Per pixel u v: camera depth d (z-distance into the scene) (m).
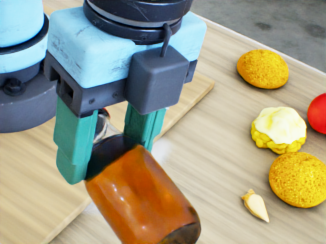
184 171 0.611
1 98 0.596
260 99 0.723
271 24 2.657
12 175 0.570
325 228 0.561
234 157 0.634
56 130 0.376
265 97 0.727
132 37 0.310
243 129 0.673
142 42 0.317
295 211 0.577
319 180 0.569
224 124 0.678
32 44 0.585
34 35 0.592
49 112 0.634
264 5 2.805
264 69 0.725
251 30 2.595
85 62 0.304
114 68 0.319
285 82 0.743
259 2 2.826
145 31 0.309
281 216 0.570
